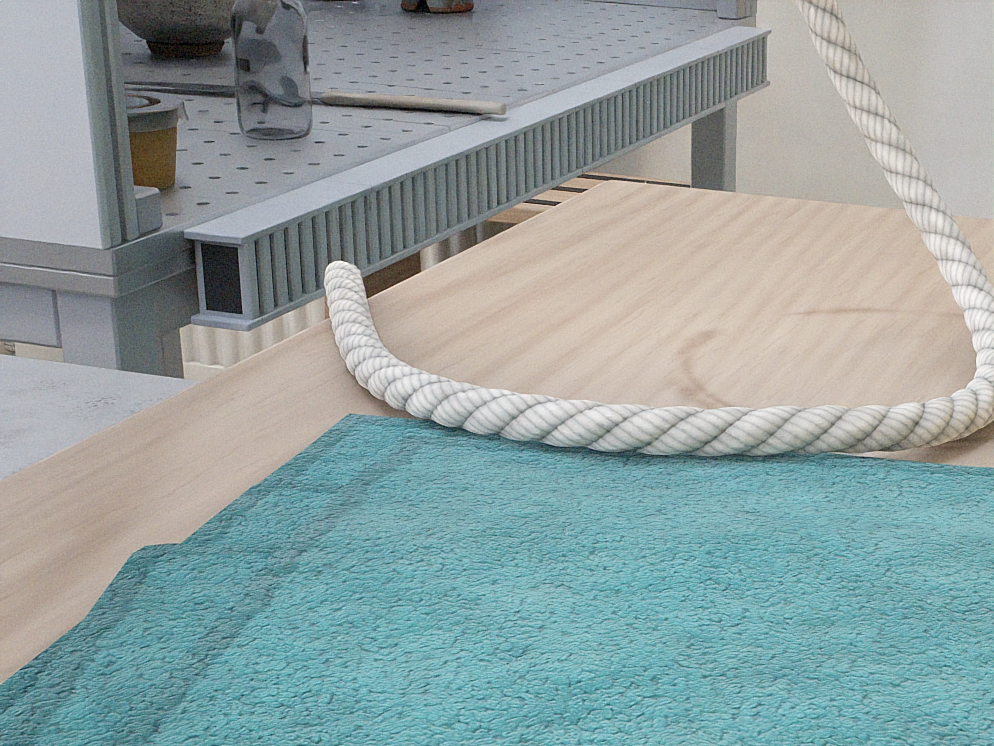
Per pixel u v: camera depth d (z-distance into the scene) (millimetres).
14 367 568
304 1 1590
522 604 227
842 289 389
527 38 1452
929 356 349
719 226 433
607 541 245
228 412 307
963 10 2220
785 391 328
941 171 2291
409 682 207
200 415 306
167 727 196
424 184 1058
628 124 1313
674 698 206
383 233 1019
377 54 1359
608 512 257
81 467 283
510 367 334
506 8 1597
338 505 256
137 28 1300
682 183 2255
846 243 423
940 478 280
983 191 2285
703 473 279
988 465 298
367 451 288
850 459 286
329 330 350
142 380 562
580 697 206
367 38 1424
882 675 213
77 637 218
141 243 871
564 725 200
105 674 210
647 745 196
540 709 203
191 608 226
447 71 1306
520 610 225
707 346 350
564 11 1593
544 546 243
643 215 440
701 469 280
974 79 2244
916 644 220
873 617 227
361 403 314
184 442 294
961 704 207
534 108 1211
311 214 947
